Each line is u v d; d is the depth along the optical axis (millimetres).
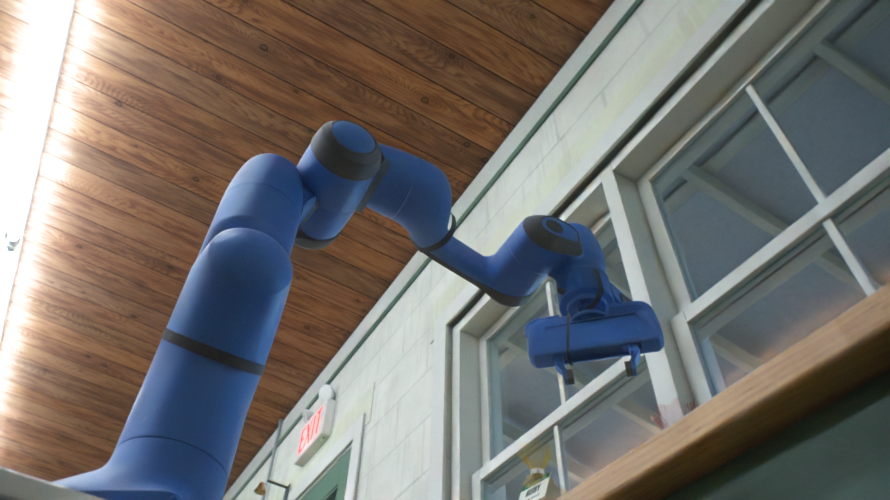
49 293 3548
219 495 623
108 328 3682
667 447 468
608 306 1076
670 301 1548
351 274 3215
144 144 2857
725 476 452
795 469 409
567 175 2040
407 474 2224
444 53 2446
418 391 2423
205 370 667
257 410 4028
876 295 375
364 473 2568
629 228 1694
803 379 397
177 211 3080
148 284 3418
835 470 387
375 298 3302
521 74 2465
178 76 2629
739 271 1360
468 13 2341
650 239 1708
